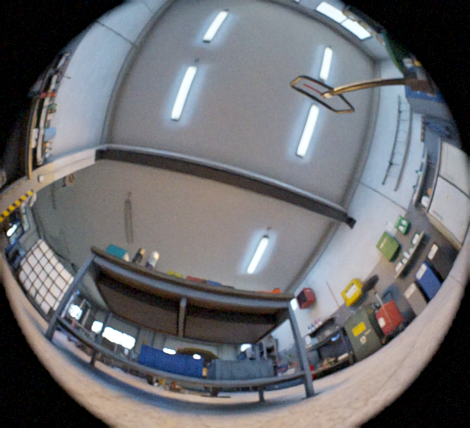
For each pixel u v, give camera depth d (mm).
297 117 2640
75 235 3730
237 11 1141
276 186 2929
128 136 2620
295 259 4331
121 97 2128
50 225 3459
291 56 1910
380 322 1149
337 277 3079
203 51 1859
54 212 3213
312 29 1295
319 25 1126
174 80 2165
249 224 3734
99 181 3000
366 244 2492
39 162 692
